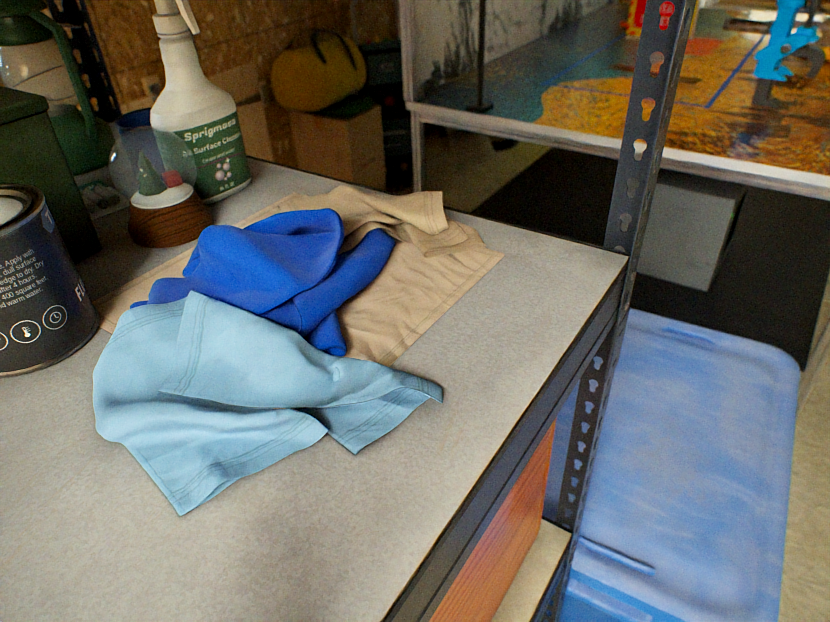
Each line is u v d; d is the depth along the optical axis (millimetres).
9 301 460
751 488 1084
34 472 412
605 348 693
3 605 336
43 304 480
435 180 3142
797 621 1265
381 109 2806
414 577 346
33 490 400
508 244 636
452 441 420
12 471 414
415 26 1713
